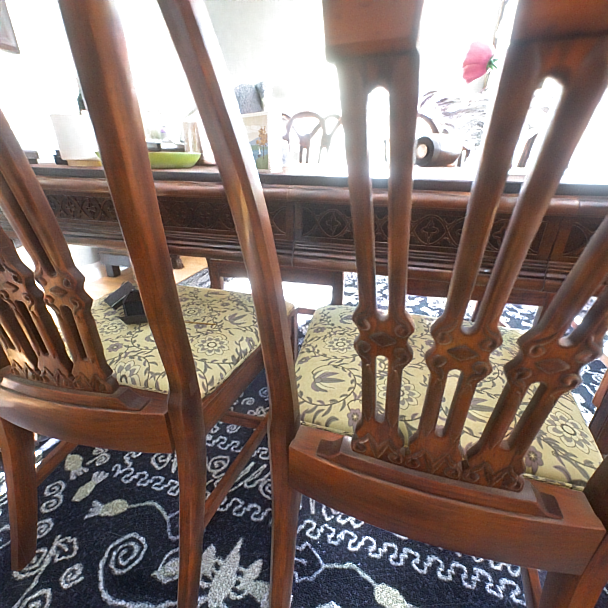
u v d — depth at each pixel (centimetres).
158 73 262.9
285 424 45.4
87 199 64.4
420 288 116.3
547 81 255.3
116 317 72.9
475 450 36.7
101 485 86.1
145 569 69.1
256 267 33.5
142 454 95.1
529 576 54.7
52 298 43.6
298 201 50.2
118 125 29.6
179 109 291.3
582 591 40.5
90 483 86.7
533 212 22.1
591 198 41.1
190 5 22.2
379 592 66.1
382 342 32.7
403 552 72.7
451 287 27.8
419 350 62.6
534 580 54.2
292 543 53.5
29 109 178.9
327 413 49.2
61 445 77.0
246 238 32.0
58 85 191.7
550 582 44.5
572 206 40.8
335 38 19.1
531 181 21.0
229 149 27.0
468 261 25.5
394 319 31.2
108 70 27.1
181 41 23.4
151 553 71.8
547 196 21.3
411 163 22.6
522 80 17.9
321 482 44.7
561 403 50.5
